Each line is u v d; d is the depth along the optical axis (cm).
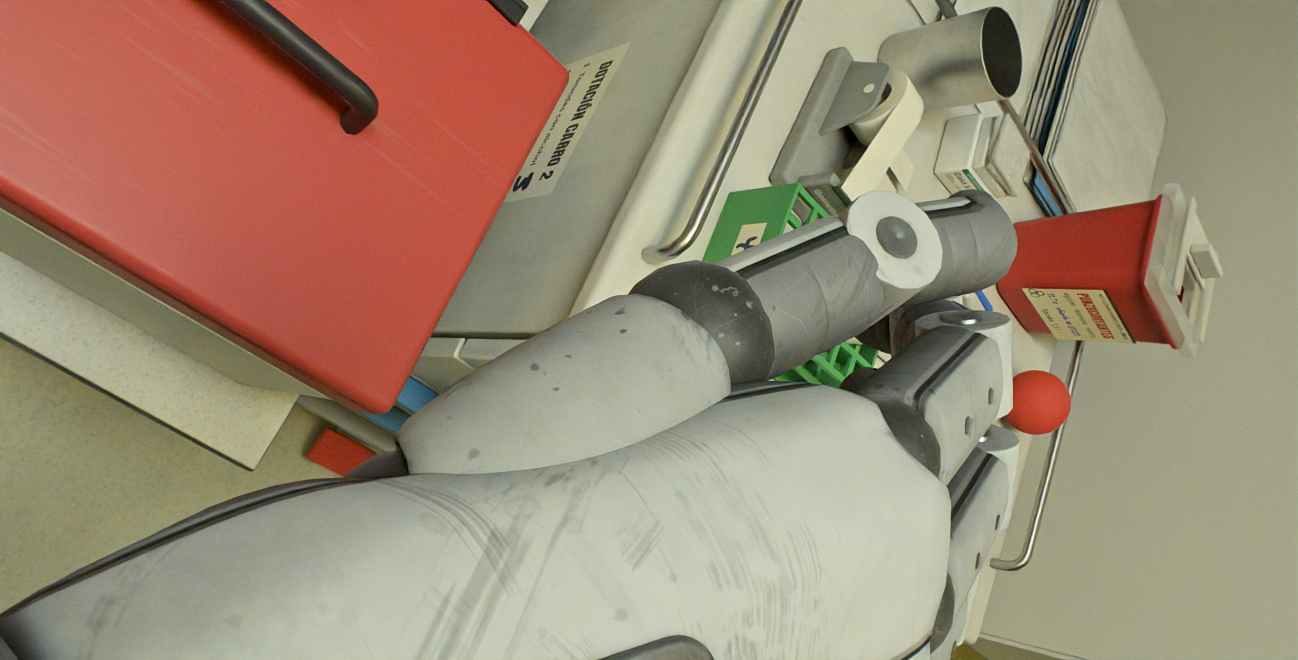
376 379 41.6
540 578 6.7
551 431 7.7
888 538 8.2
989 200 12.0
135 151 34.4
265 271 38.0
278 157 38.3
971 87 64.6
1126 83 113.4
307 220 39.2
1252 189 121.4
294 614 5.8
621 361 8.3
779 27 56.1
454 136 44.2
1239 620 95.7
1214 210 123.6
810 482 8.0
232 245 37.0
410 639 6.0
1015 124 73.9
